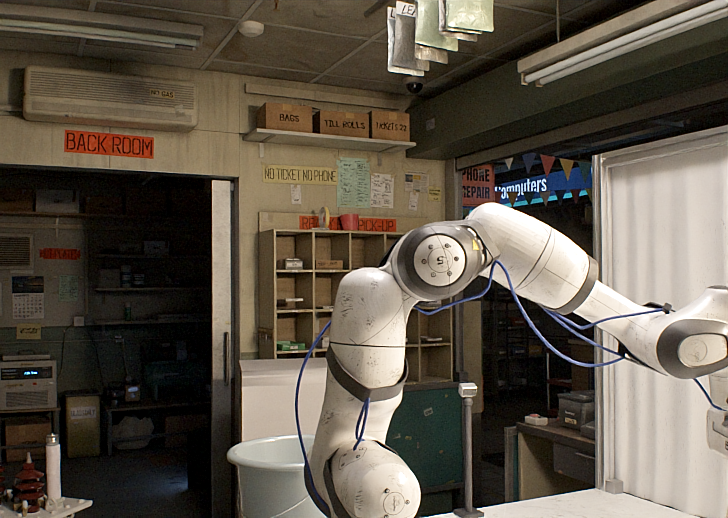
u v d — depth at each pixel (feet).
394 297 3.344
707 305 3.455
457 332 14.397
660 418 6.596
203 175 12.604
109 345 22.013
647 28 7.280
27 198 20.437
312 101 13.403
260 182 12.943
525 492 9.203
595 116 10.858
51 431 21.251
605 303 3.751
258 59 11.976
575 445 8.246
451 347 13.550
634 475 6.876
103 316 21.957
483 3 6.052
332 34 10.772
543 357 30.926
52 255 21.374
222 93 12.684
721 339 3.366
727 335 3.366
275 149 13.076
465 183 15.233
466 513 6.291
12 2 9.248
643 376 6.794
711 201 6.109
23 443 19.579
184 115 11.761
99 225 21.907
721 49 7.705
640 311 3.788
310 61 12.096
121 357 22.155
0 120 11.159
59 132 11.537
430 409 13.241
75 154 11.636
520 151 12.433
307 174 13.321
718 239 6.036
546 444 9.360
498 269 3.388
